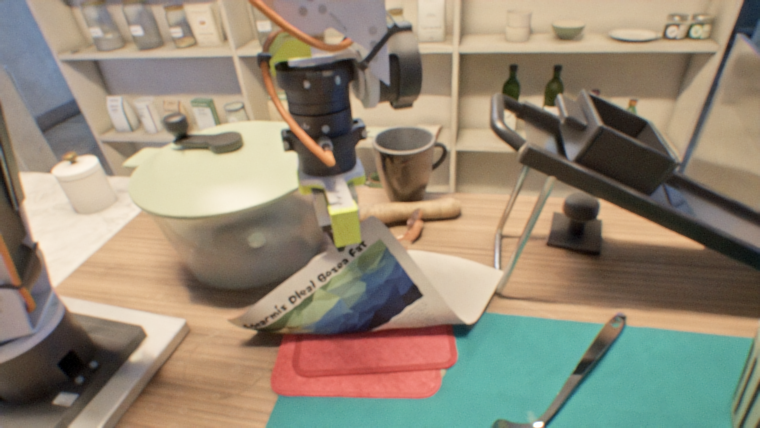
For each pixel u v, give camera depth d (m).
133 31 1.737
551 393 0.420
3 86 2.408
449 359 0.456
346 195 0.359
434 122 1.891
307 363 0.461
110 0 1.831
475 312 0.501
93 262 0.637
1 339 0.379
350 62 0.351
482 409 0.412
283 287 0.469
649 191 0.419
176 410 0.433
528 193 2.015
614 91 1.664
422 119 1.893
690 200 0.483
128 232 0.694
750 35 3.800
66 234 0.701
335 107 0.358
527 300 0.521
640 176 0.411
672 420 0.389
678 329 0.471
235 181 0.479
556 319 0.494
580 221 0.575
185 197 0.470
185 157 0.531
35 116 3.560
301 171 0.399
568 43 1.456
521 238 0.468
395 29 0.328
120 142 2.208
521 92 1.738
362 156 2.068
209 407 0.434
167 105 1.973
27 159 2.573
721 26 1.343
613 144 0.397
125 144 2.240
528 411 0.407
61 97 3.772
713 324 0.473
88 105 2.009
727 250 0.428
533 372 0.440
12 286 0.351
